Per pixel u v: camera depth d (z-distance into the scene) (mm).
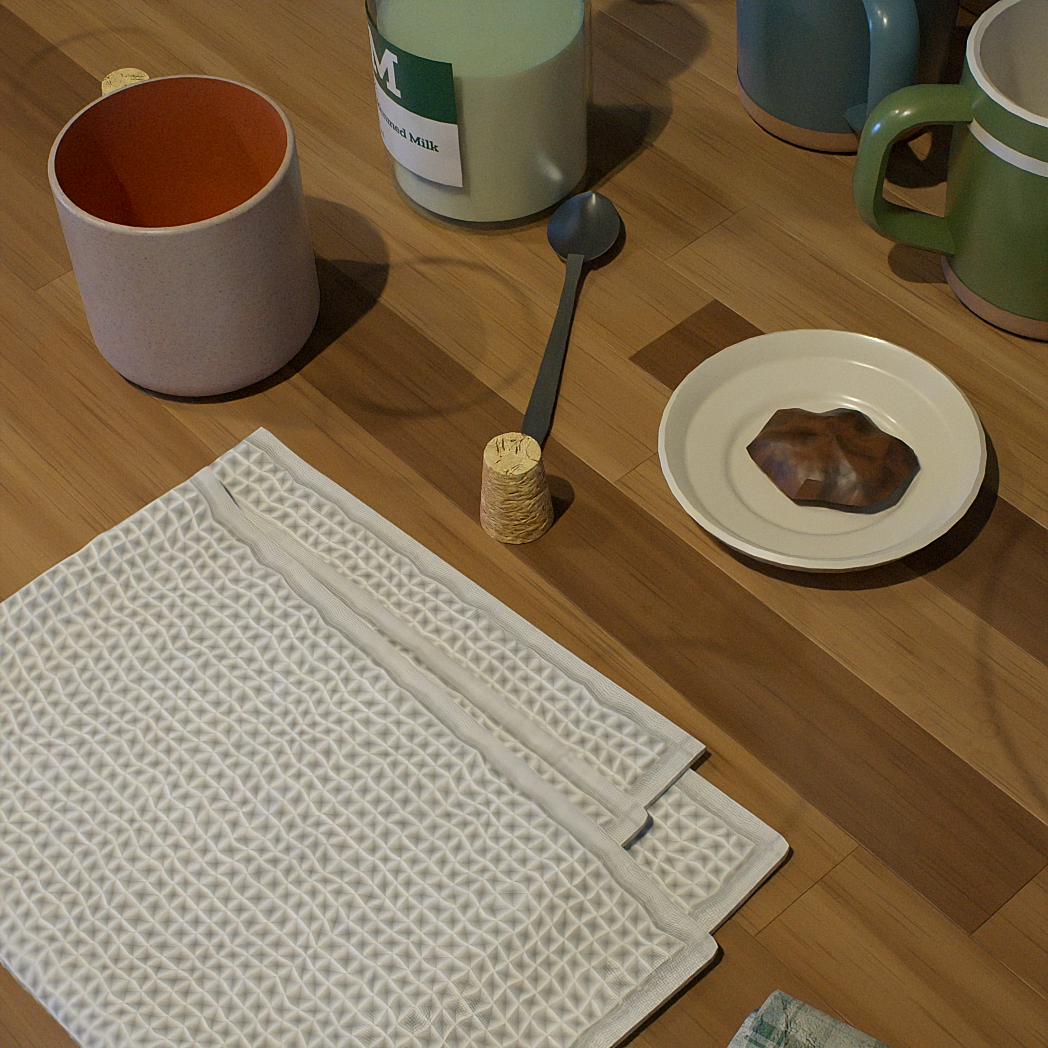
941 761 620
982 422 706
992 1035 563
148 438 717
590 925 580
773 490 684
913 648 647
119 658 642
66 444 717
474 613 655
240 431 717
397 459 706
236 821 603
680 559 673
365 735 620
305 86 837
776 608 659
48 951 577
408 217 784
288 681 633
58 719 628
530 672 639
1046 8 710
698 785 614
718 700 637
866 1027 566
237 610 652
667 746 619
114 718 627
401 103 742
